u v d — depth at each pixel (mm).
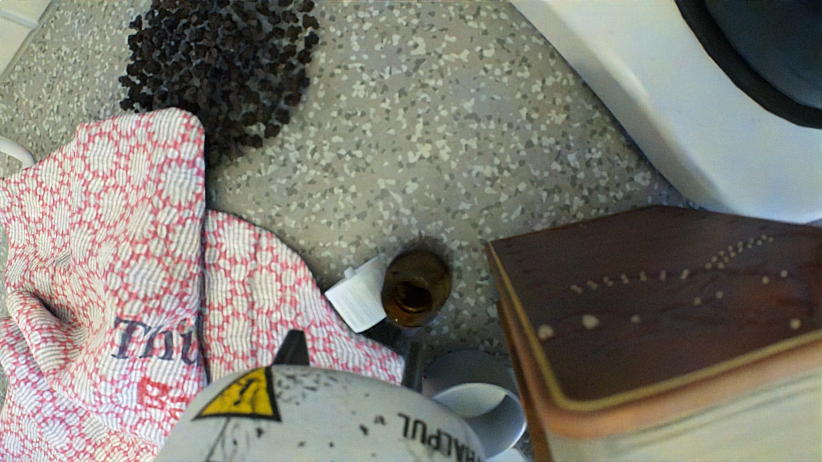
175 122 149
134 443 183
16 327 186
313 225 170
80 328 183
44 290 181
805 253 56
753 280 53
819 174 112
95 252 155
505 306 79
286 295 167
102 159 159
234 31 164
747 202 117
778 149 113
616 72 119
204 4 151
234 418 74
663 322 51
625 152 153
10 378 174
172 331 161
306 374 85
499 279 99
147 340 152
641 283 69
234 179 171
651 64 115
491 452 151
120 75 172
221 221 171
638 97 119
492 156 159
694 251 77
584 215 158
